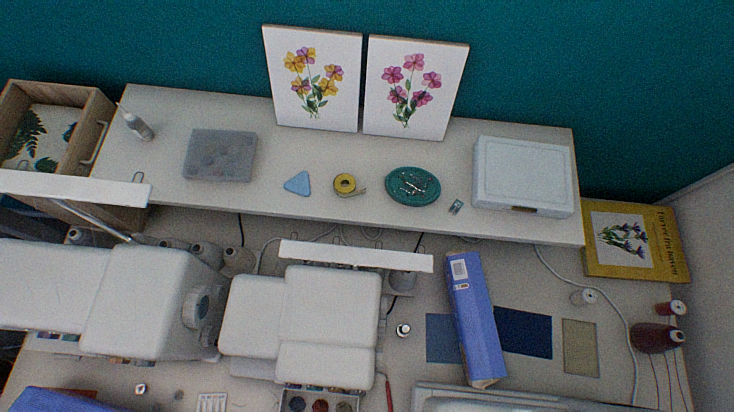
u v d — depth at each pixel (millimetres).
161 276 610
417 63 628
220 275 788
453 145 758
